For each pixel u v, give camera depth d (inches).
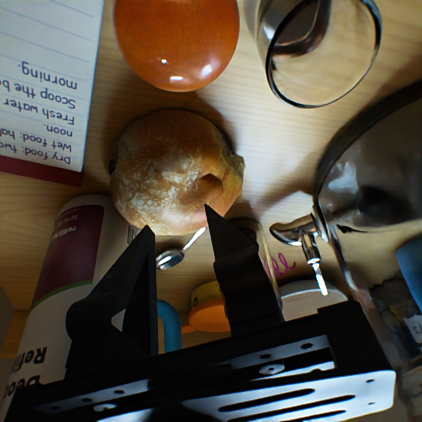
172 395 3.69
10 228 11.52
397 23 7.36
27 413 4.82
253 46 7.42
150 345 6.43
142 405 3.73
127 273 6.30
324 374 3.58
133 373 4.64
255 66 7.80
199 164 7.77
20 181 9.86
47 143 8.53
